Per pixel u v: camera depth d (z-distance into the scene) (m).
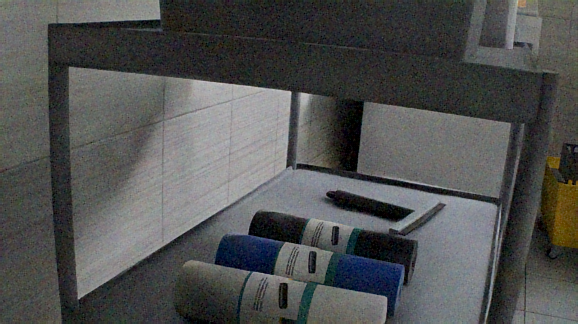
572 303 1.805
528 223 0.450
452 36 0.521
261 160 1.655
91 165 0.965
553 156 2.543
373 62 0.452
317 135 2.098
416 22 0.530
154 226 1.185
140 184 1.113
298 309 0.637
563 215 2.054
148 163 1.127
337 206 1.128
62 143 0.619
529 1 2.309
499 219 1.076
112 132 1.004
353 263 0.729
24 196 0.826
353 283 0.715
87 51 0.553
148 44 0.524
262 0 0.581
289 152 1.329
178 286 0.673
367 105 2.156
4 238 0.799
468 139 2.043
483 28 0.948
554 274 2.022
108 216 1.033
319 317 0.631
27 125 0.809
